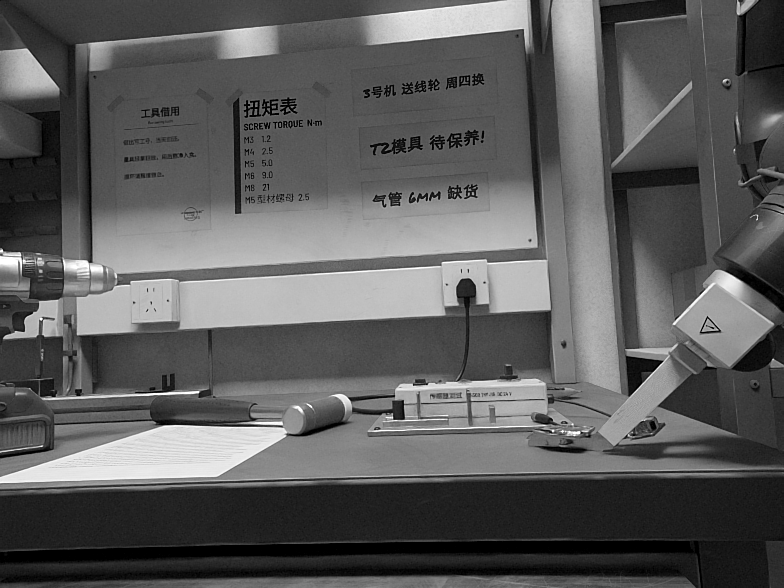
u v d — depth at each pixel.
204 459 0.539
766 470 0.414
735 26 0.698
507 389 0.672
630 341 1.115
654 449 0.490
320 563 0.457
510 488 0.428
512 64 1.164
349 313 1.123
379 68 1.192
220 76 1.228
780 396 0.668
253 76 1.220
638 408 0.461
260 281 1.146
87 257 1.231
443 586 0.417
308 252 1.182
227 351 1.221
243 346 1.218
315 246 1.182
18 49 1.318
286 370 1.205
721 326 0.415
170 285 1.129
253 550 0.475
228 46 1.267
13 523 0.466
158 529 0.454
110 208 1.234
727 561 0.442
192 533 0.451
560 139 1.178
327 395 1.092
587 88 1.179
